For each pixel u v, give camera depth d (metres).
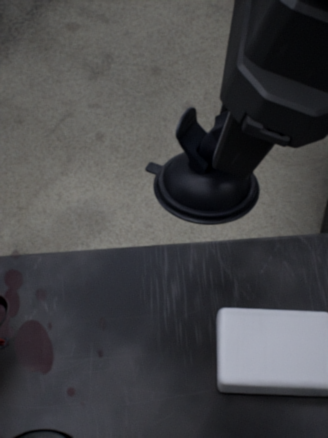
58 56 2.093
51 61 2.085
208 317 0.707
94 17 2.159
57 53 2.097
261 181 1.940
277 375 0.668
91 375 0.679
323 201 1.920
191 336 0.698
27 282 0.716
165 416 0.665
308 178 1.949
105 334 0.696
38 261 0.726
